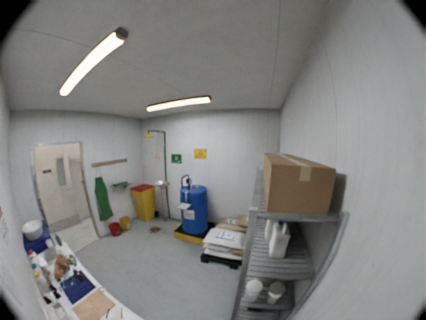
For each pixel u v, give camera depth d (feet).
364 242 0.829
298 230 3.076
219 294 4.791
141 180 11.910
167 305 3.928
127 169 10.255
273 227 2.469
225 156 9.579
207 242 6.712
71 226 7.265
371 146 0.919
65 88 2.397
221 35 2.185
